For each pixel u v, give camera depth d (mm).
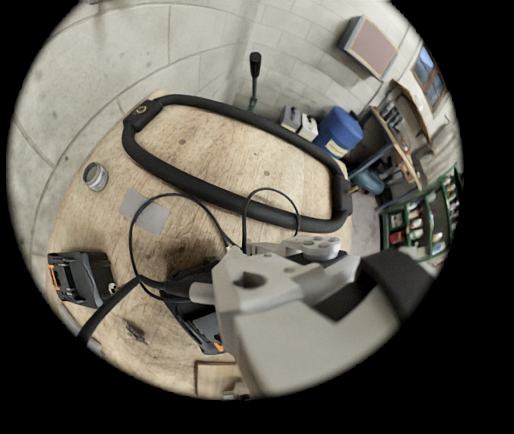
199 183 177
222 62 647
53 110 61
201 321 67
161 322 88
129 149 179
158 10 128
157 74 284
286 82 1085
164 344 63
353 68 665
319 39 622
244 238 111
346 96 911
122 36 113
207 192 174
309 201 227
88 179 138
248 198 146
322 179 261
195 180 178
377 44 283
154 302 103
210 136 253
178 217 172
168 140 230
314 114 1237
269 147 270
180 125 254
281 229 192
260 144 269
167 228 161
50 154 78
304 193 233
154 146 218
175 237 158
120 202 159
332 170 267
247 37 767
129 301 90
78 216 120
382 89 615
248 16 532
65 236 90
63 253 52
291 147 286
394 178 1224
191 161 219
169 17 171
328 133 958
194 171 212
